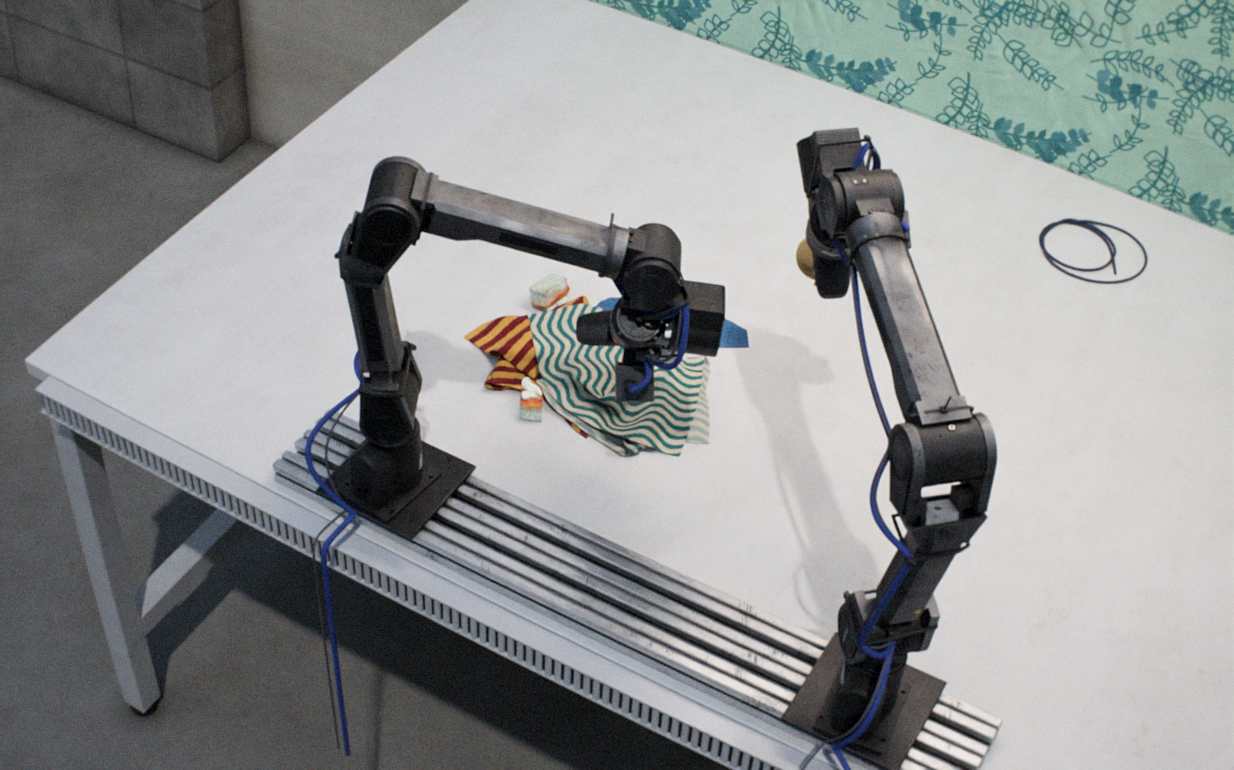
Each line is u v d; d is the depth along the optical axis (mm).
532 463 2124
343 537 2027
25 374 3323
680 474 2121
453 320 2308
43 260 3578
